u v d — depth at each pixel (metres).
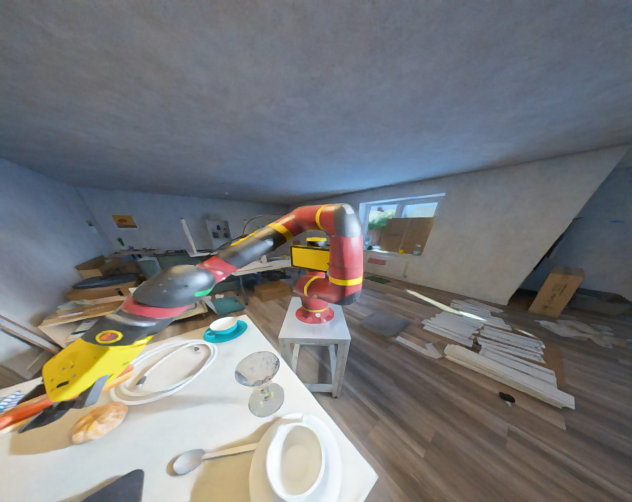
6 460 0.264
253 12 0.498
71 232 2.144
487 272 2.119
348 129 1.099
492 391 1.000
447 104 0.871
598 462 0.700
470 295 2.318
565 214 1.571
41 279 1.454
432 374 1.114
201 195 3.515
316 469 0.242
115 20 0.518
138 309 0.239
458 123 1.031
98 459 0.265
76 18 0.514
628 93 0.796
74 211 2.418
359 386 1.029
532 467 0.685
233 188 2.847
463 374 1.114
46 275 1.520
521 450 0.737
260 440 0.282
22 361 1.080
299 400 0.356
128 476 0.239
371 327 1.562
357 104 0.873
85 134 1.169
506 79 0.722
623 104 0.867
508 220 1.848
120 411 0.308
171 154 1.494
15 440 0.288
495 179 1.825
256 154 1.488
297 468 0.251
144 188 2.867
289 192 3.173
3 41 0.579
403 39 0.569
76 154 1.500
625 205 1.865
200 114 0.955
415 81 0.733
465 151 1.416
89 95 0.818
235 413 0.331
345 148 1.368
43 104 0.880
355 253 0.436
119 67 0.672
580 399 0.955
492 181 1.846
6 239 1.302
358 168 1.841
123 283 1.871
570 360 1.234
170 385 0.388
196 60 0.643
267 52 0.613
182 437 0.293
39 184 1.929
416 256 2.679
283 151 1.427
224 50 0.606
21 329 1.073
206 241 4.146
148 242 3.509
